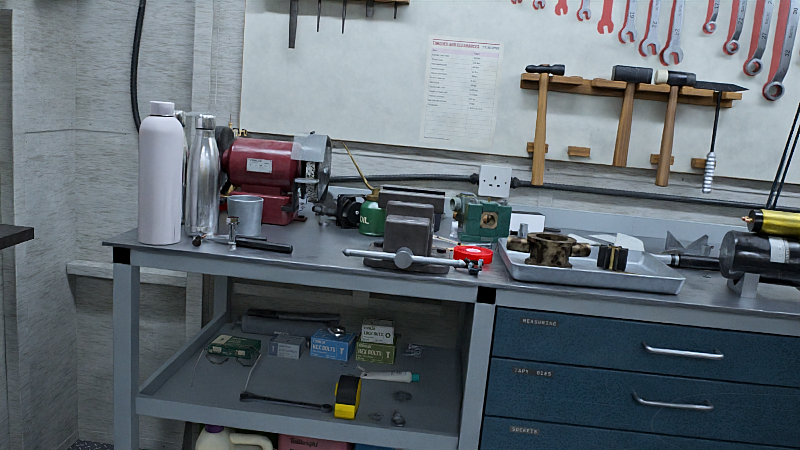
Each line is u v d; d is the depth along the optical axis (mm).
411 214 1218
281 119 1894
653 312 1242
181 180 1314
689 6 1747
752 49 1753
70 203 1989
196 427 2034
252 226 1454
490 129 1849
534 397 1292
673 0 1748
